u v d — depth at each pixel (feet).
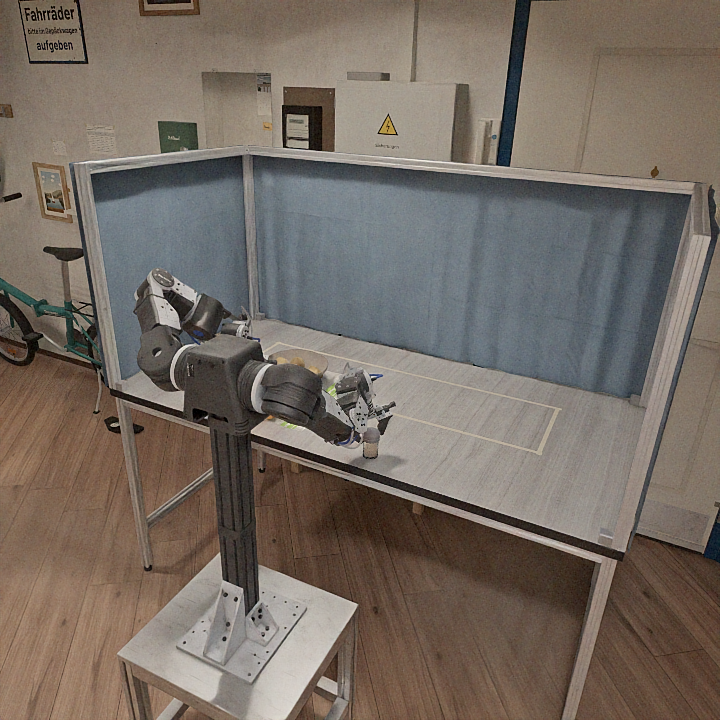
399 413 6.227
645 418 4.006
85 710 5.919
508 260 6.748
